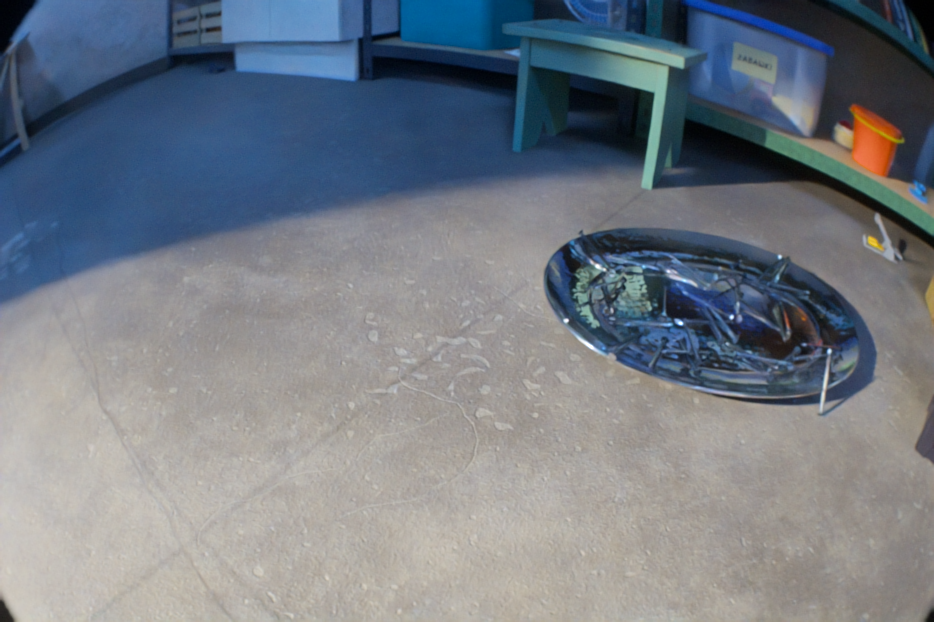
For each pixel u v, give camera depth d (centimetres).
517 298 68.7
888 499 41.4
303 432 50.7
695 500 44.9
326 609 36.4
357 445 49.8
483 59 136.3
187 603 34.7
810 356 56.8
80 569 34.1
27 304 66.2
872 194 88.2
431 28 148.0
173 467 45.8
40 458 43.2
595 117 134.8
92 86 210.3
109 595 33.0
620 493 45.9
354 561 40.2
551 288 66.6
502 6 136.4
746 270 75.4
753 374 57.5
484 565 40.4
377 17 158.9
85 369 55.4
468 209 87.8
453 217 85.5
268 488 45.2
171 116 148.9
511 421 52.8
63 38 171.2
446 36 146.4
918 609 27.0
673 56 80.6
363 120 127.3
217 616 34.4
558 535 42.7
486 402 54.7
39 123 187.8
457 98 144.1
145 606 33.4
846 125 101.3
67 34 172.3
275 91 160.0
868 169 91.6
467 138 115.9
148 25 221.1
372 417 52.7
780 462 47.6
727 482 46.3
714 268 76.0
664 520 43.4
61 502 39.5
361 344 61.2
